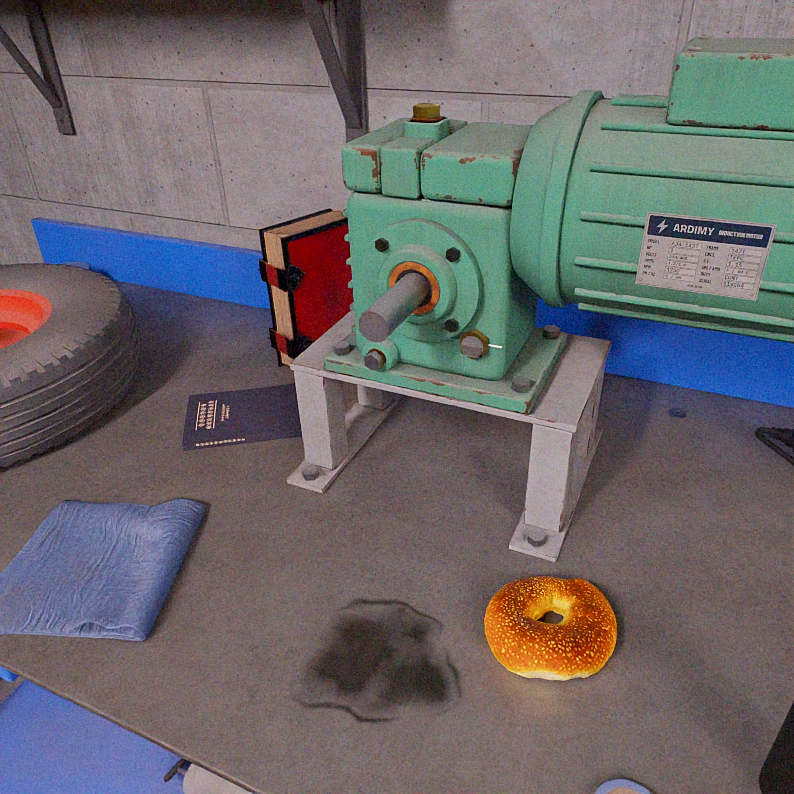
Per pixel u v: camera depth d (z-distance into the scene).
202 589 0.595
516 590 0.549
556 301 0.521
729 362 0.803
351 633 0.551
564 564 0.607
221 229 1.053
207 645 0.546
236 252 1.037
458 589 0.586
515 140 0.522
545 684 0.508
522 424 0.789
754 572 0.593
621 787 0.437
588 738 0.472
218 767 0.463
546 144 0.474
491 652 0.533
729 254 0.430
